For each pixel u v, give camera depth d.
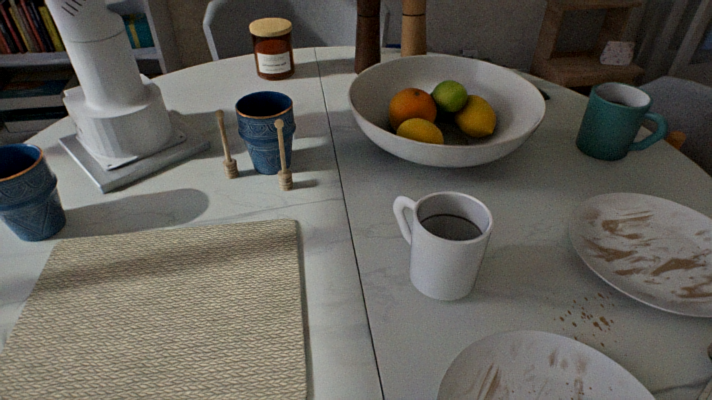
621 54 2.155
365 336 0.479
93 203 0.643
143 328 0.482
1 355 0.458
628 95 0.713
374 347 0.470
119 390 0.430
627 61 2.168
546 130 0.789
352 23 1.305
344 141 0.763
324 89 0.907
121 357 0.456
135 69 0.666
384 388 0.435
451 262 0.466
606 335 0.479
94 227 0.606
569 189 0.665
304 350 0.466
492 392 0.426
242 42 1.272
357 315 0.499
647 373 0.447
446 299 0.507
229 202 0.644
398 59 0.786
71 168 0.706
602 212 0.611
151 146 0.702
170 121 0.785
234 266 0.547
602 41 2.353
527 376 0.439
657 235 0.585
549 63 2.212
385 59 1.018
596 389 0.426
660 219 0.605
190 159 0.724
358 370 0.449
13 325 0.490
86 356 0.457
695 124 0.831
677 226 0.595
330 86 0.917
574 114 0.831
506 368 0.442
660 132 0.660
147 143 0.695
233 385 0.433
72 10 0.572
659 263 0.548
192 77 0.950
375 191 0.662
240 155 0.733
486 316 0.497
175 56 2.121
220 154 0.735
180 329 0.481
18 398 0.424
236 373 0.443
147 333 0.477
